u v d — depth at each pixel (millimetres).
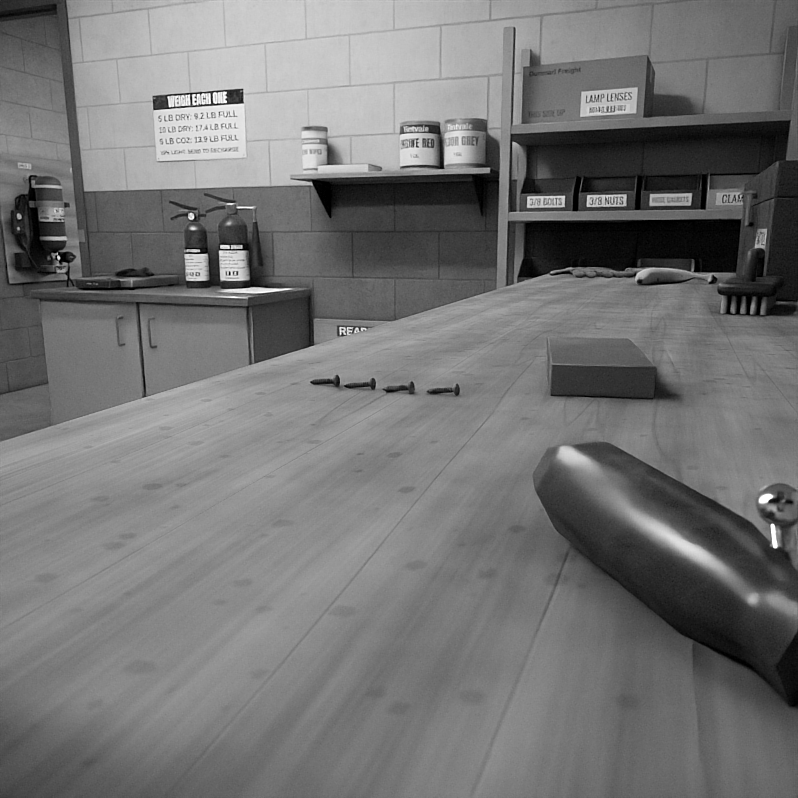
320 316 3360
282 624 178
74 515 248
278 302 3098
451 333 714
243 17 3192
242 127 3297
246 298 2850
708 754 134
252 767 130
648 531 177
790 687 144
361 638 172
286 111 3212
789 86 2510
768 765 131
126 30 3404
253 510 253
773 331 726
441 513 250
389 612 184
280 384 468
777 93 2565
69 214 5057
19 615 183
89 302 3149
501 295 1173
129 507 256
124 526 239
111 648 168
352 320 3289
